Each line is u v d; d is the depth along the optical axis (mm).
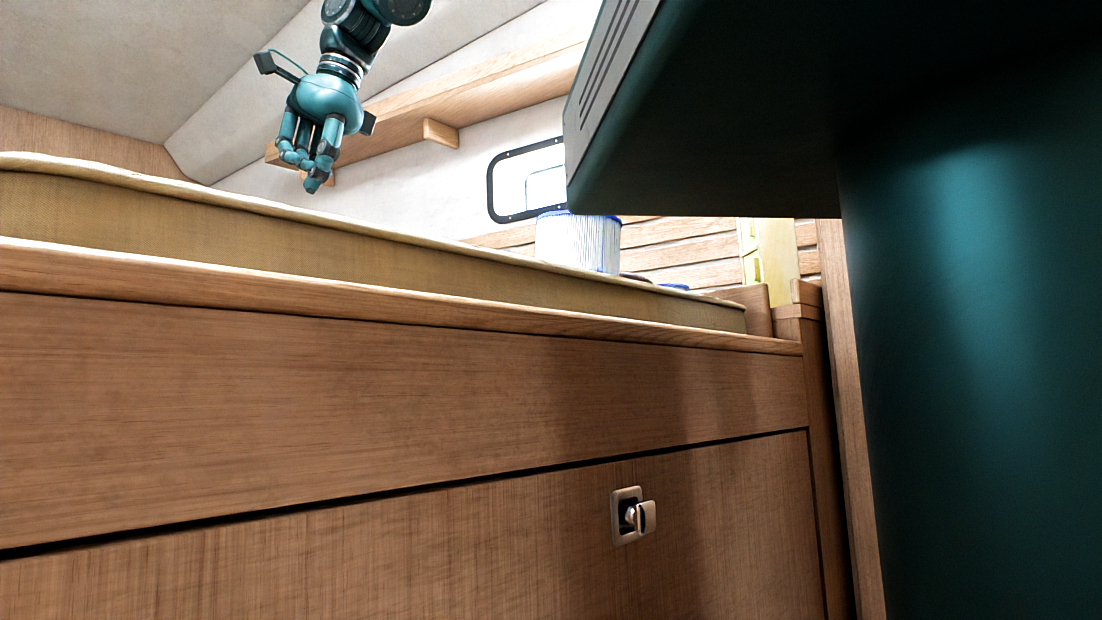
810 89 245
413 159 1636
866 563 737
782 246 953
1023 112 222
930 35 211
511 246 1442
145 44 1640
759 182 350
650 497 470
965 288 233
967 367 232
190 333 245
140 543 224
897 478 263
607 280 533
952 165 239
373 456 298
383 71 1661
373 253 362
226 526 246
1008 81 225
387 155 1687
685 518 504
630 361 473
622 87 261
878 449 280
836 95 251
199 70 1762
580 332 426
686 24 201
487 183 1496
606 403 443
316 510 275
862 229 284
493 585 344
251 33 1683
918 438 250
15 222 245
